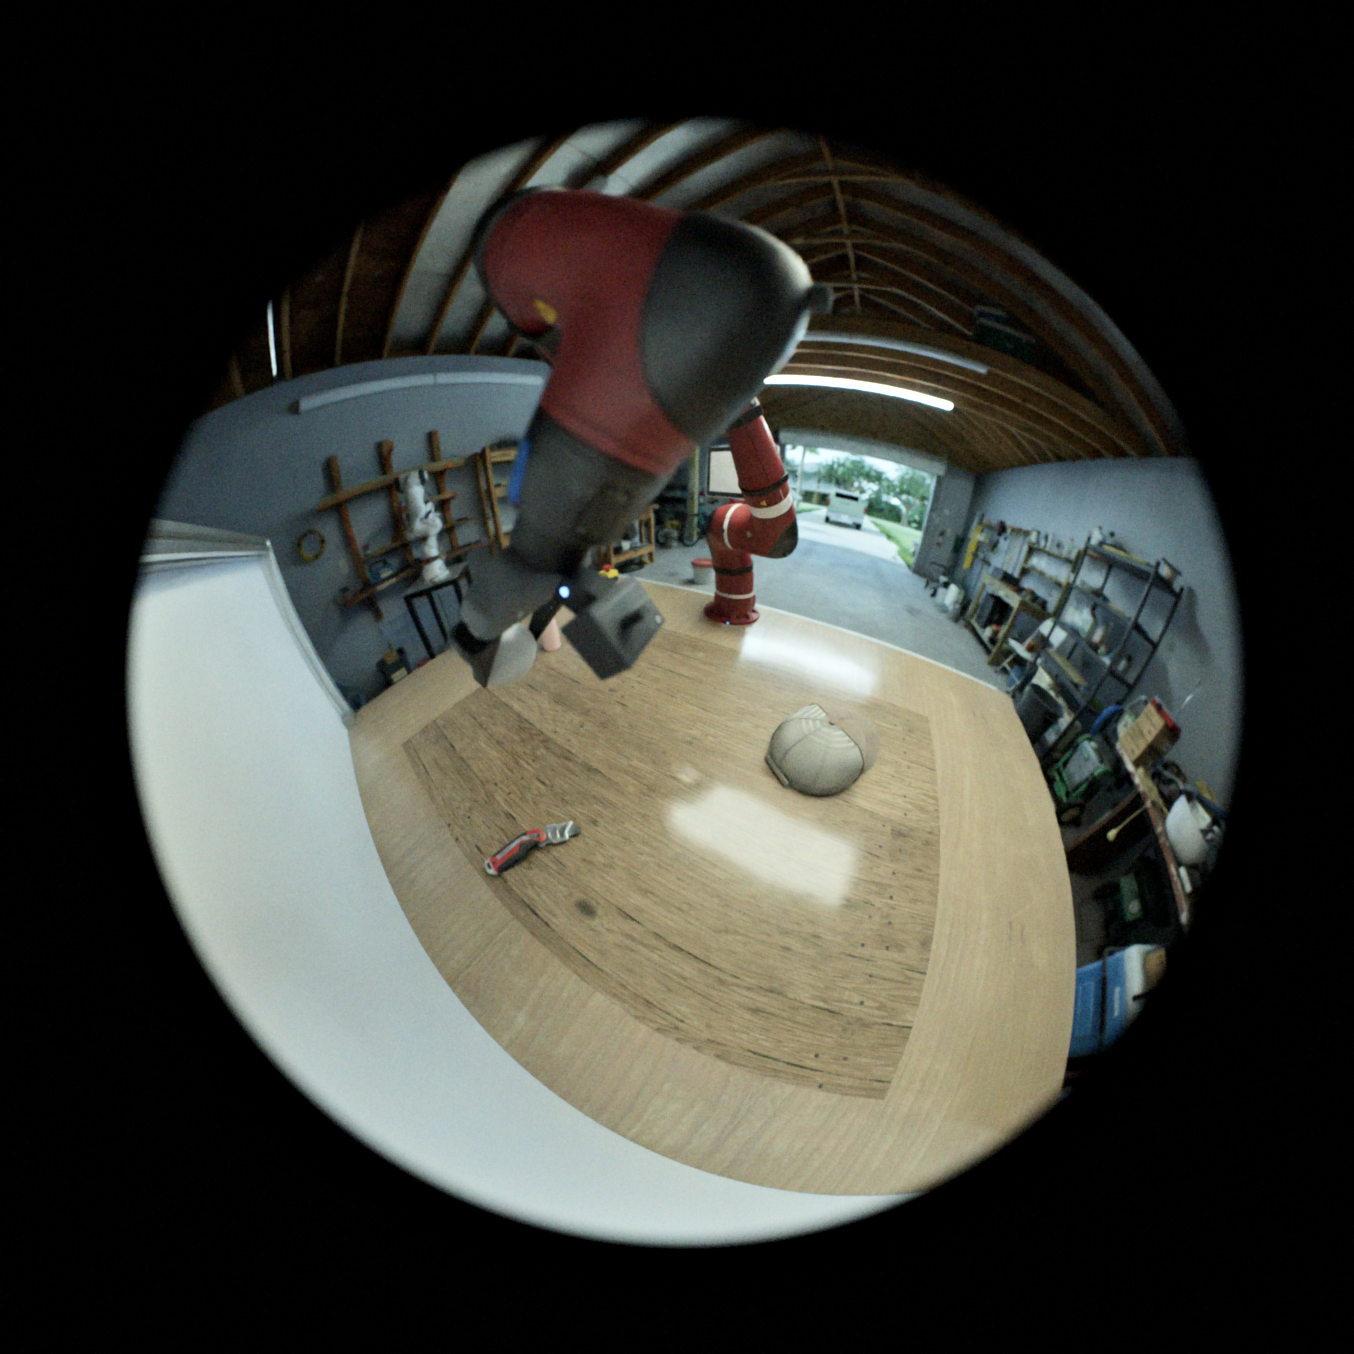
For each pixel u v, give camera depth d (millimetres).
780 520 570
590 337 58
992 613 2459
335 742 372
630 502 127
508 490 115
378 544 1370
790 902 314
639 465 106
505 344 1270
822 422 4629
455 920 251
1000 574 2223
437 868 304
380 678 1723
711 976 242
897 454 4005
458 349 1029
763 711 614
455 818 379
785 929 285
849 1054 133
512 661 243
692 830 405
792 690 672
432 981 156
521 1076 100
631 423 86
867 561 5592
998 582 2170
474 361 1177
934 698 652
